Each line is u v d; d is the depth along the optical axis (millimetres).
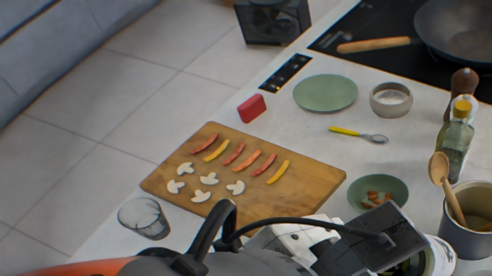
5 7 1888
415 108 1212
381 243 313
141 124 2323
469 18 1313
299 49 1296
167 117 2340
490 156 1155
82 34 2350
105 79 2452
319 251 399
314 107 1197
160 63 2493
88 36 2391
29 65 2196
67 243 2063
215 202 1075
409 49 1292
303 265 369
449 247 606
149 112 2354
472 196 997
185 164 1110
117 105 2376
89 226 2097
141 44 2559
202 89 2413
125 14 2567
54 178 2199
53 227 2095
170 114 2347
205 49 2533
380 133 1179
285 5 2254
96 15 2346
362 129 1184
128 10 2500
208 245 264
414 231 330
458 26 1313
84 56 2516
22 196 2160
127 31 2608
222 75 2451
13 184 2187
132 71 2472
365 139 1172
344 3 1378
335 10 1364
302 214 1064
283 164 1103
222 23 2620
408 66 1265
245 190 1088
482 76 1254
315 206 1072
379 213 333
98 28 2412
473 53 1282
